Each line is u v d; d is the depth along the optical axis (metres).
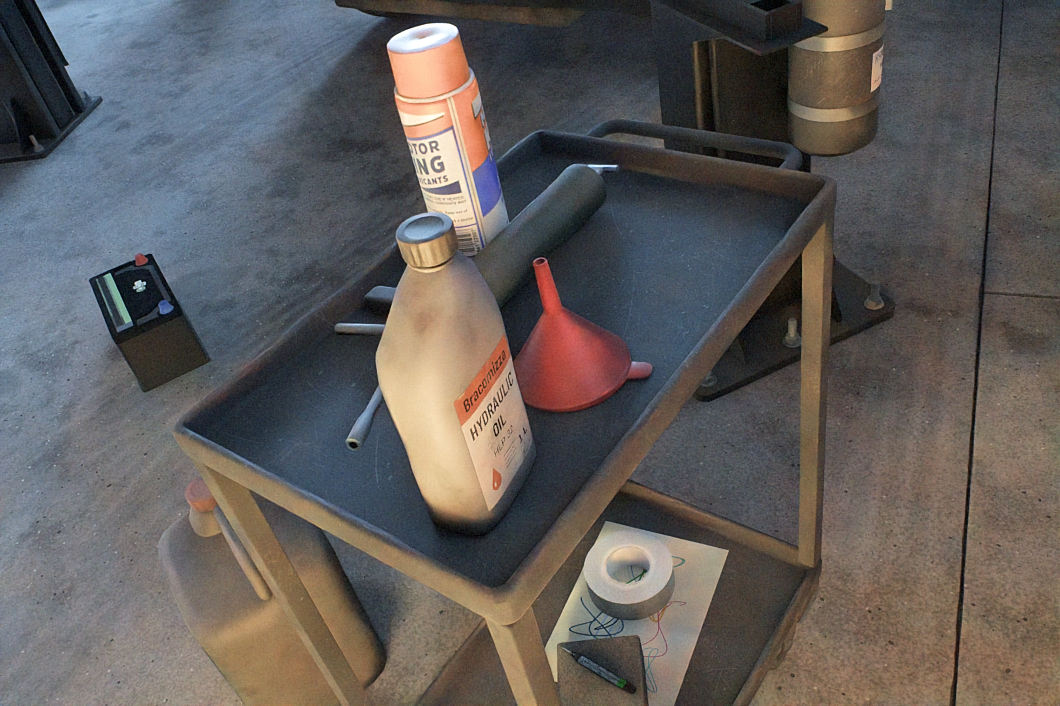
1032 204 2.266
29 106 3.607
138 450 2.159
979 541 1.579
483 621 1.397
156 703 1.624
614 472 0.716
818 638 1.495
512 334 0.905
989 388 1.837
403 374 0.617
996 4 3.144
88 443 2.212
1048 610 1.462
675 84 1.748
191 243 2.876
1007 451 1.712
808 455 1.216
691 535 1.485
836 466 1.756
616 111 3.043
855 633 1.491
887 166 2.508
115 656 1.718
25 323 2.688
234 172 3.209
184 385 2.320
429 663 1.588
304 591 1.016
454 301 0.619
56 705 1.658
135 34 4.631
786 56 1.726
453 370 0.621
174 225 2.988
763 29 1.254
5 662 1.753
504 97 3.282
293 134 3.364
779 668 1.468
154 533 1.943
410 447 0.672
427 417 0.633
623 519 1.534
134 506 2.017
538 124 3.073
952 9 3.176
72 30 4.884
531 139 1.155
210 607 1.361
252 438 0.856
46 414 2.331
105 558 1.913
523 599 0.653
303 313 2.470
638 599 1.359
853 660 1.457
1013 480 1.661
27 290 2.835
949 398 1.836
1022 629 1.446
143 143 3.550
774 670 1.467
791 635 1.446
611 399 0.810
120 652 1.723
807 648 1.486
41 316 2.702
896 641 1.468
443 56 0.853
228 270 2.711
